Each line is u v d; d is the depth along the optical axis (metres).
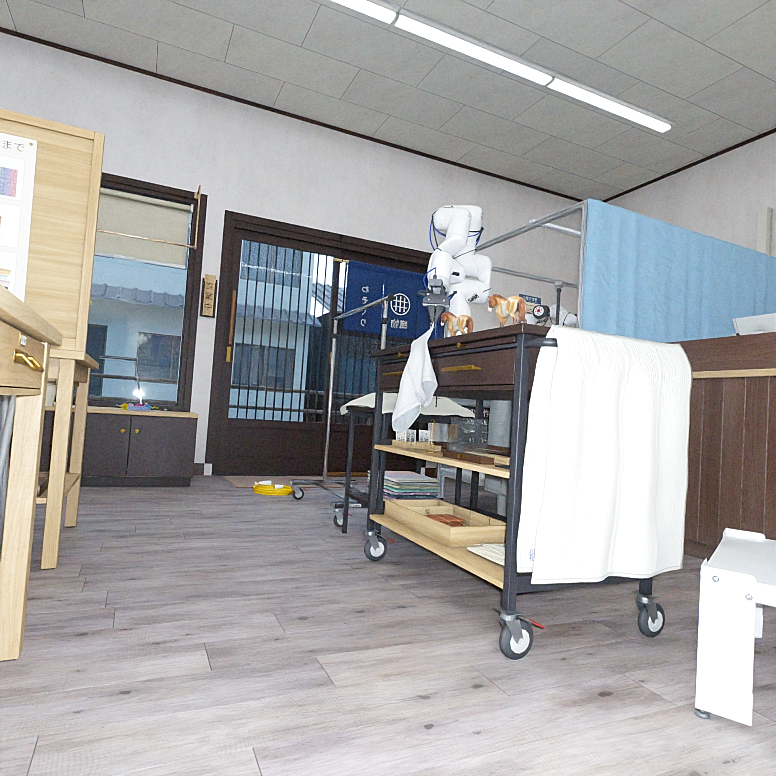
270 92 4.337
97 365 2.415
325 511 3.140
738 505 2.414
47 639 1.303
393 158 5.044
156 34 3.733
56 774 0.847
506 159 5.194
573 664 1.356
